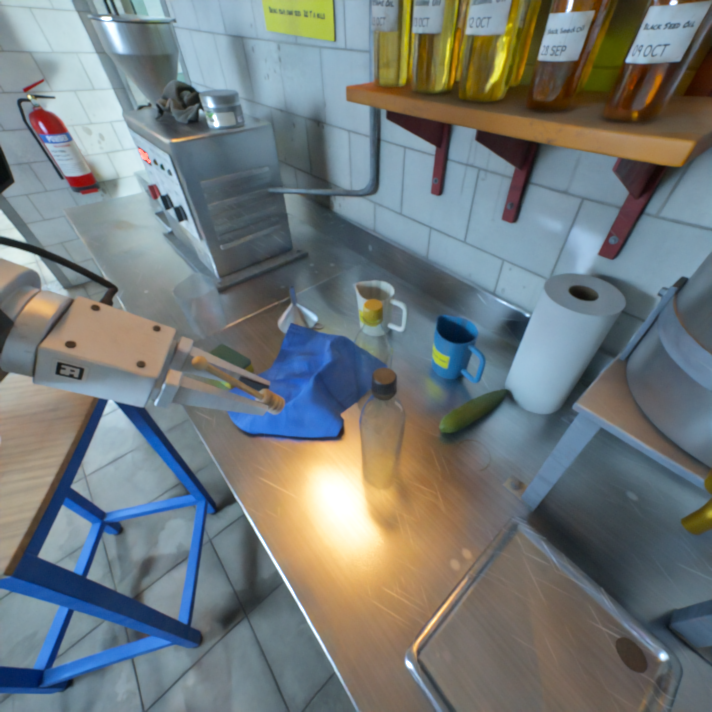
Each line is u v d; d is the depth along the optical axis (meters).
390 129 0.785
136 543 1.321
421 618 0.436
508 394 0.681
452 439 0.615
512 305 0.740
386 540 0.500
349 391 0.674
